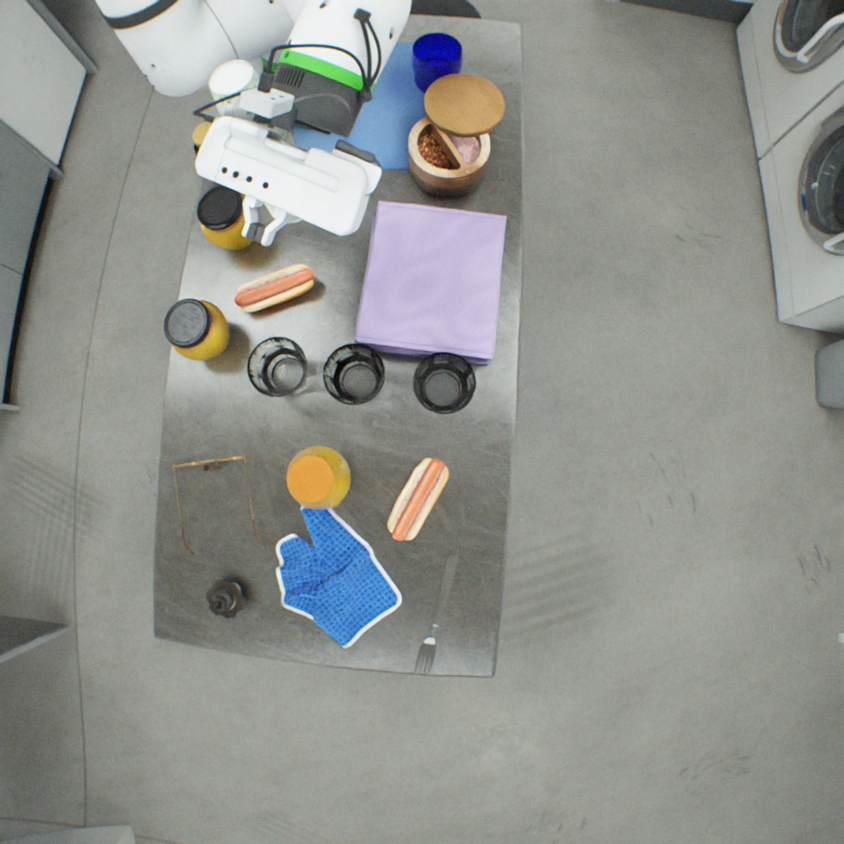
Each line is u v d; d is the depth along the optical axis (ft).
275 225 1.801
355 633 2.540
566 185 5.701
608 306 5.589
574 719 5.238
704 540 5.391
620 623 5.325
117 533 5.393
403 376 2.679
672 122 5.792
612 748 5.202
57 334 5.571
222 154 1.699
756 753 5.169
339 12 1.355
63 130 5.554
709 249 5.652
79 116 5.819
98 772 5.146
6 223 4.850
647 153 5.747
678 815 5.112
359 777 5.182
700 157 5.753
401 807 5.149
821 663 5.254
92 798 5.117
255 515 2.625
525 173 5.711
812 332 5.581
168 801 5.127
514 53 2.840
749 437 5.479
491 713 5.250
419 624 2.584
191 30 1.922
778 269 5.479
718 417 5.497
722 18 5.909
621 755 5.193
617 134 5.765
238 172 1.717
